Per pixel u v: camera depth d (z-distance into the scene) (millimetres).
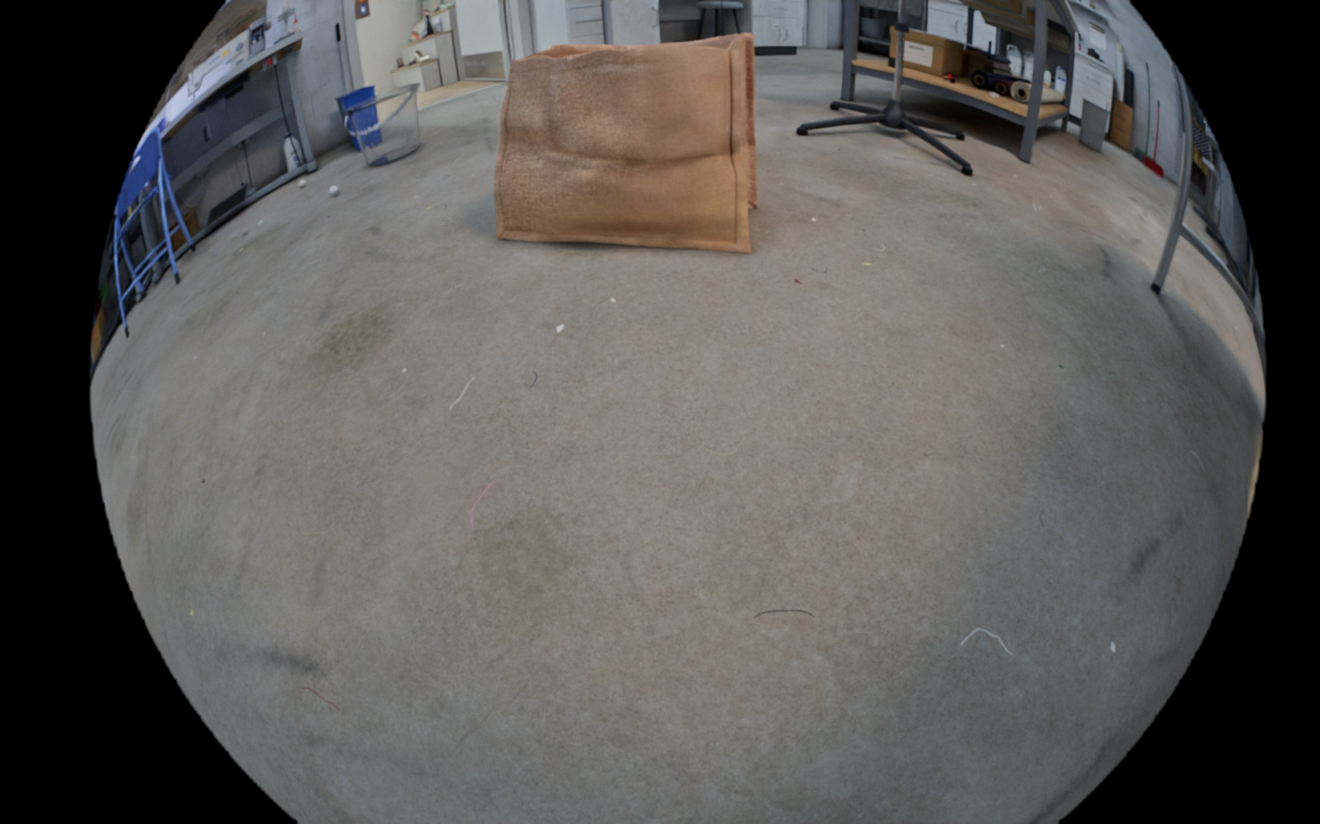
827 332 617
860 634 337
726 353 592
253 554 370
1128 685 215
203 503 407
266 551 376
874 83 2364
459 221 940
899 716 279
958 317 639
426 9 3360
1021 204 1011
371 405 544
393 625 341
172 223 1364
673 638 347
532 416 526
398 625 342
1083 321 635
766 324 632
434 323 667
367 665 308
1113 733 177
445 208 1009
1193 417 448
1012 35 3177
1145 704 173
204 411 539
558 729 288
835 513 425
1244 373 499
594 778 259
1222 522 284
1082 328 620
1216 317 679
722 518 428
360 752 241
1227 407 441
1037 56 1059
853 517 420
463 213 972
